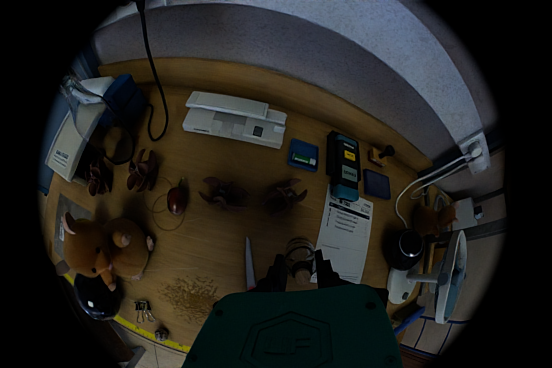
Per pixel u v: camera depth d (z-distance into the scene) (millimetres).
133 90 211
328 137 372
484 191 402
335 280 102
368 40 118
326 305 65
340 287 77
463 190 510
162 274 211
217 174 290
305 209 315
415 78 134
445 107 143
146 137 267
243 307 74
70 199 162
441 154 374
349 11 89
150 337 151
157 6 69
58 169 112
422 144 379
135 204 229
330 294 73
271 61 281
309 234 303
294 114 378
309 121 384
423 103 249
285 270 155
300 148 347
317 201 327
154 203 242
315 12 103
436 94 134
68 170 127
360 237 330
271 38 225
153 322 169
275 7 104
